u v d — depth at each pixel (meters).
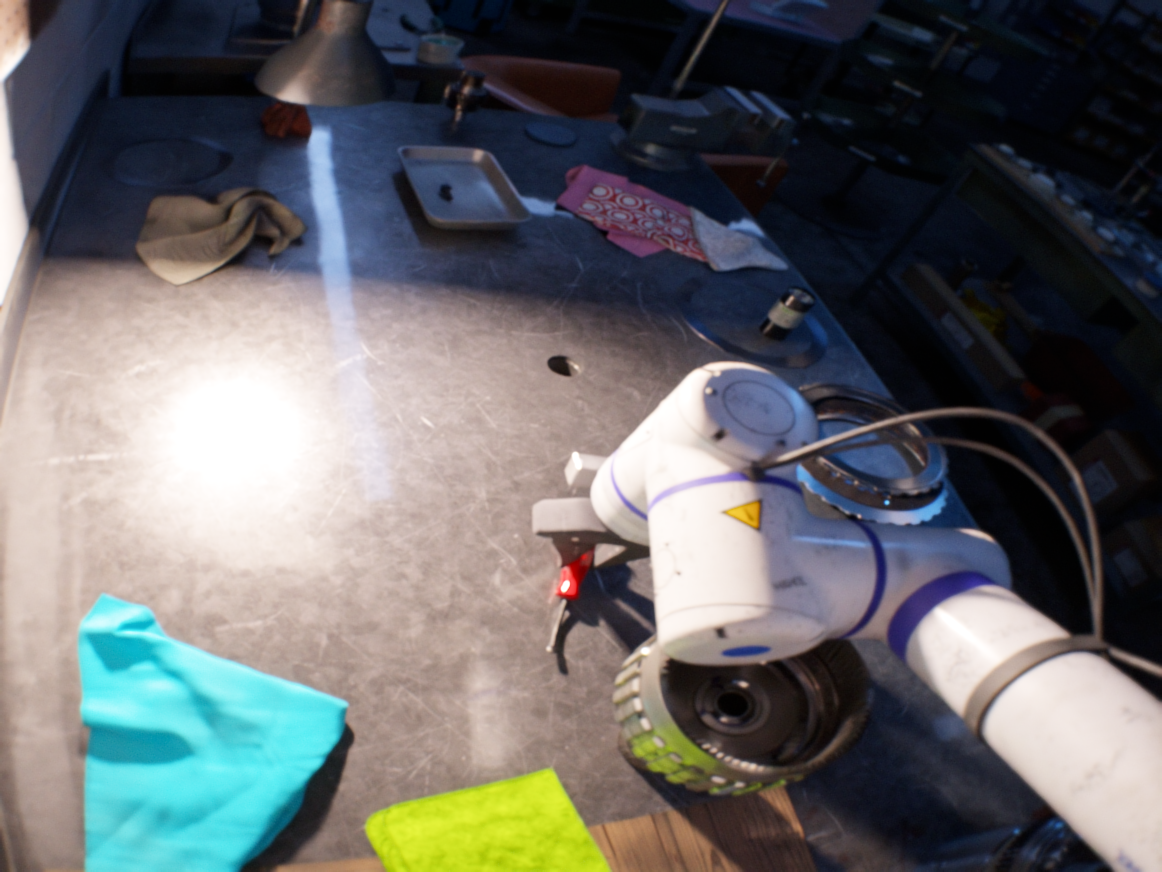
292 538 0.765
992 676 0.411
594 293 1.148
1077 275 2.109
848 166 4.089
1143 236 2.288
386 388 0.927
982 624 0.448
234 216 1.000
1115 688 0.358
